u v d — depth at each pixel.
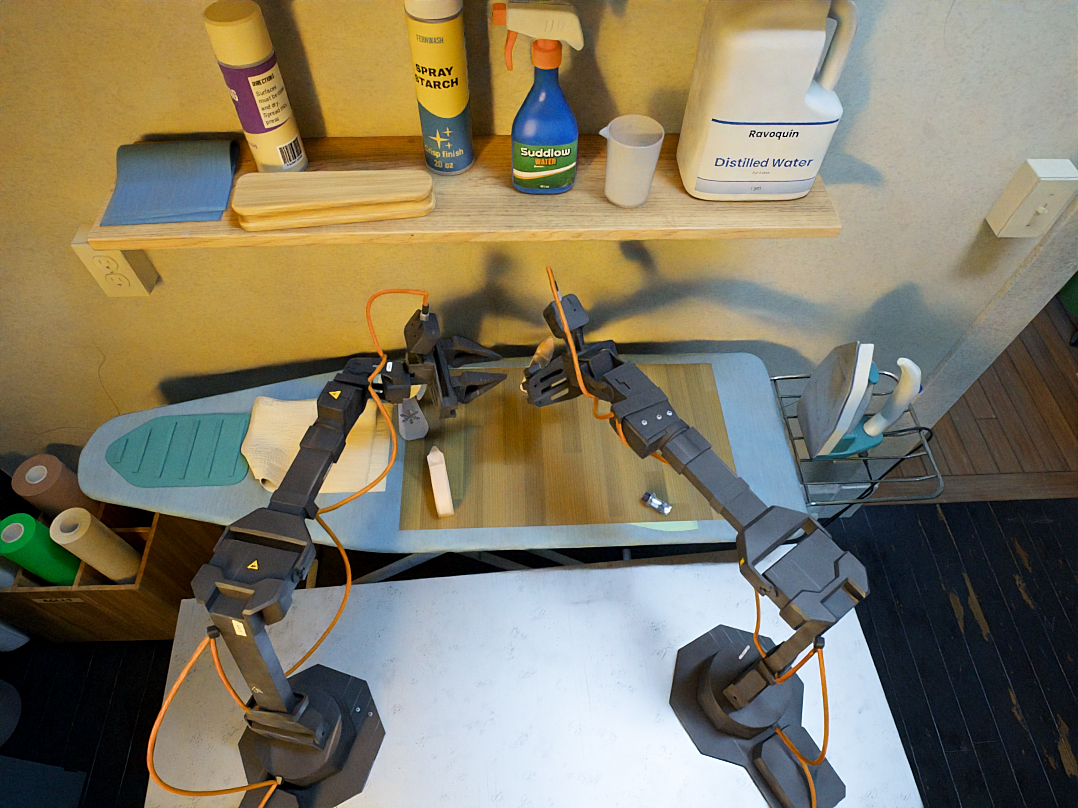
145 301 1.173
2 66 0.816
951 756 1.678
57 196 0.981
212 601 0.694
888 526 2.031
